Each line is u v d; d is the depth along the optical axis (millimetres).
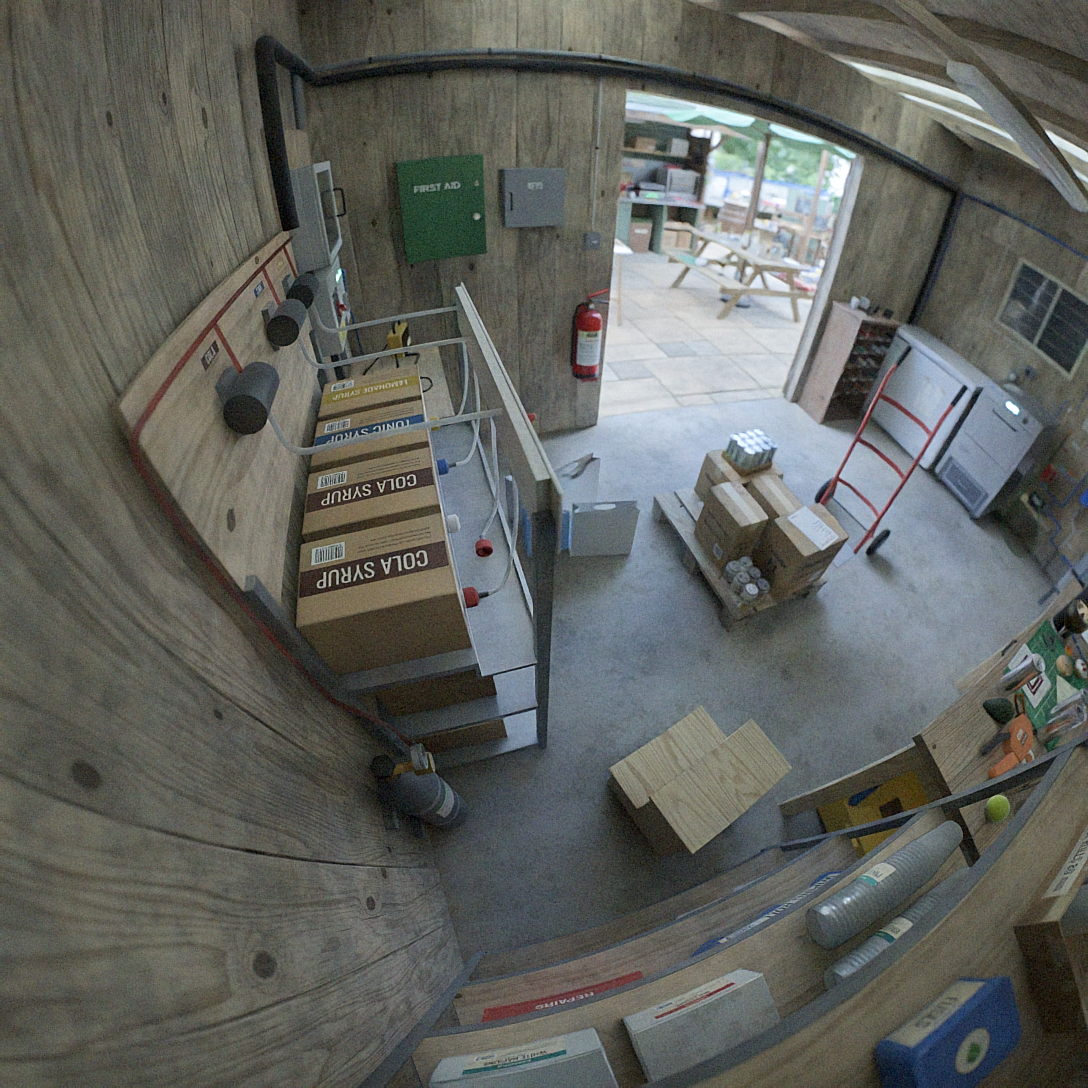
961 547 2298
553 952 1029
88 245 244
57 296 215
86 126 172
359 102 1166
